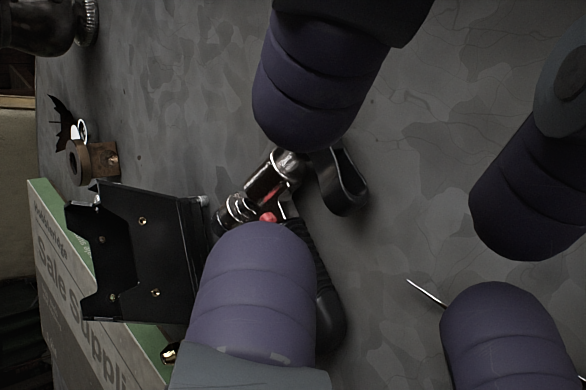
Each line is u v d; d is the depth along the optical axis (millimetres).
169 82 357
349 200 209
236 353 60
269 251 73
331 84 72
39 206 628
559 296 165
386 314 229
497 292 84
